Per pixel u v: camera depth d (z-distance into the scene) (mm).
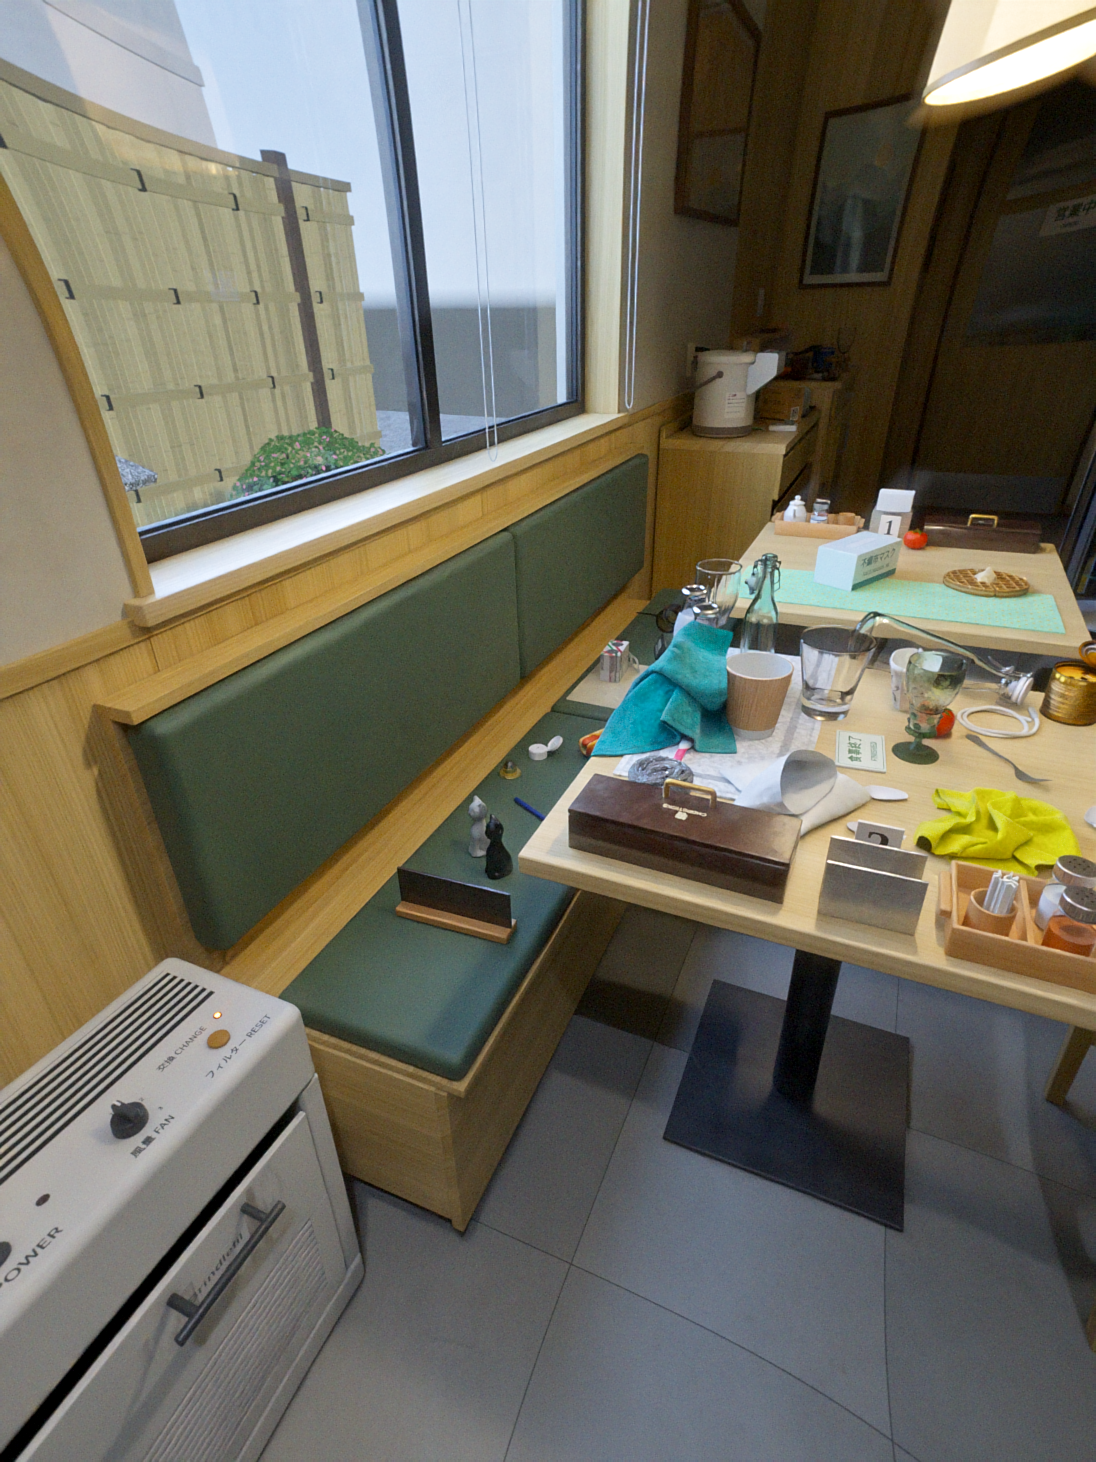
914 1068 1549
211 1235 873
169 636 1040
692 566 3012
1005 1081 1525
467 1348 1157
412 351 1605
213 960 1202
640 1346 1156
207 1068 859
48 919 959
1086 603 2839
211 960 1199
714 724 1248
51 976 979
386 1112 1151
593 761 1172
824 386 3531
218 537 1211
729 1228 1291
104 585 944
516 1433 1085
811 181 4031
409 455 1630
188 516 1169
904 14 3733
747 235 3491
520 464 1812
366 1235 1289
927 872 943
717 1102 1470
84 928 1007
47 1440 764
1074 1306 1229
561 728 1834
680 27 2321
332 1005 1128
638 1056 1574
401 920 1276
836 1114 1449
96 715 965
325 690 1221
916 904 830
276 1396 1073
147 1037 895
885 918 852
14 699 871
